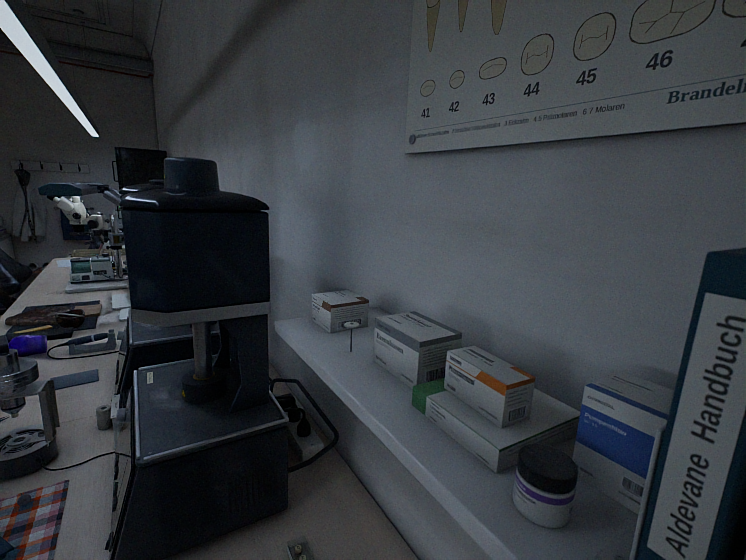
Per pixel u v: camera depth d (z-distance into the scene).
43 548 0.761
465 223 0.587
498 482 0.339
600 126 0.399
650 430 0.299
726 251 0.196
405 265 0.727
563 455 0.312
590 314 0.436
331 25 0.896
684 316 0.363
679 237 0.361
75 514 0.837
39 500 0.869
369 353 0.588
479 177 0.556
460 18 0.547
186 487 0.720
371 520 0.846
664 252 0.372
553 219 0.465
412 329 0.509
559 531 0.294
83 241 5.380
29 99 4.823
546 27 0.441
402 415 0.431
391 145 0.734
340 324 0.668
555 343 0.476
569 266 0.452
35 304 2.146
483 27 0.515
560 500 0.289
